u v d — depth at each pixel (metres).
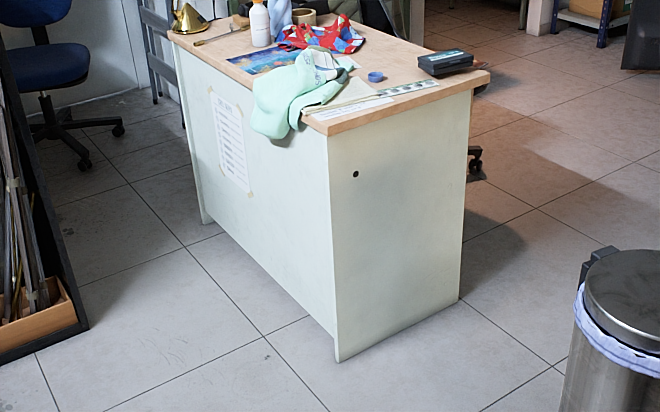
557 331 2.061
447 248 2.054
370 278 1.914
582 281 1.305
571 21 4.236
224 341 2.096
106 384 1.967
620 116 3.306
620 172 2.850
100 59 3.725
